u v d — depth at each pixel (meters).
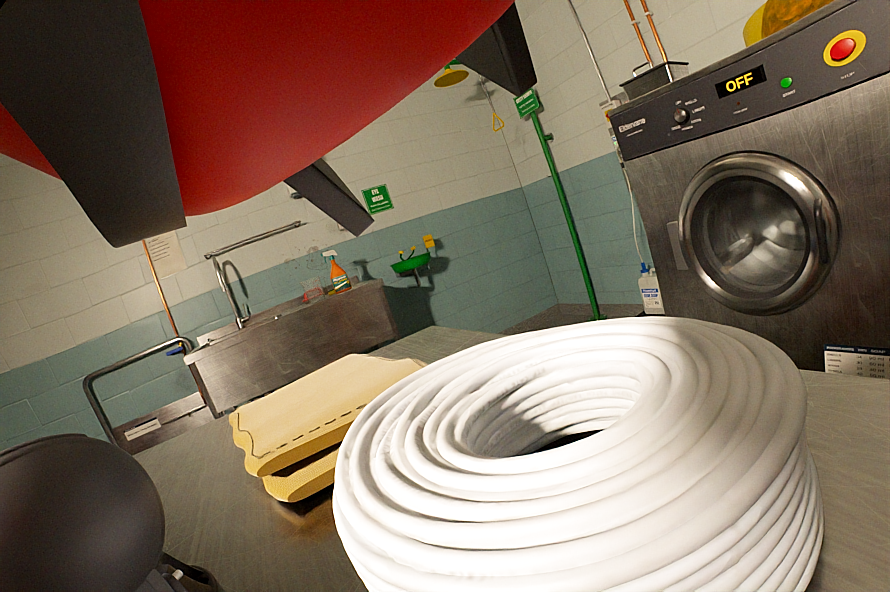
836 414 0.132
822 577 0.083
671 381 0.118
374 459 0.135
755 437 0.075
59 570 0.076
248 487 0.259
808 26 0.762
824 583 0.082
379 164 2.947
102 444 0.102
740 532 0.065
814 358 1.030
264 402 0.339
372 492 0.111
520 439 0.181
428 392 0.176
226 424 0.441
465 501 0.093
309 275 2.753
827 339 0.979
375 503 0.104
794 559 0.073
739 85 0.937
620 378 0.155
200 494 0.266
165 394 2.323
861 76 0.718
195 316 2.416
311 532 0.188
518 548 0.078
